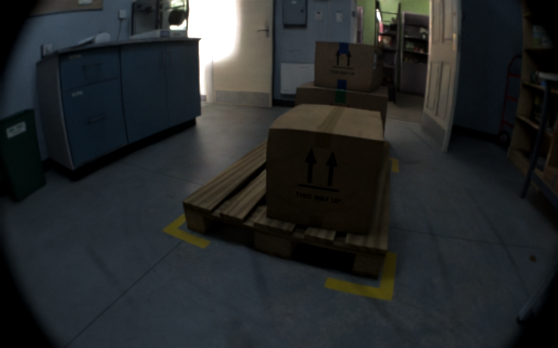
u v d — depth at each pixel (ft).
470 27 7.299
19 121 3.364
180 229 3.587
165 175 5.163
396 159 6.267
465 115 8.705
